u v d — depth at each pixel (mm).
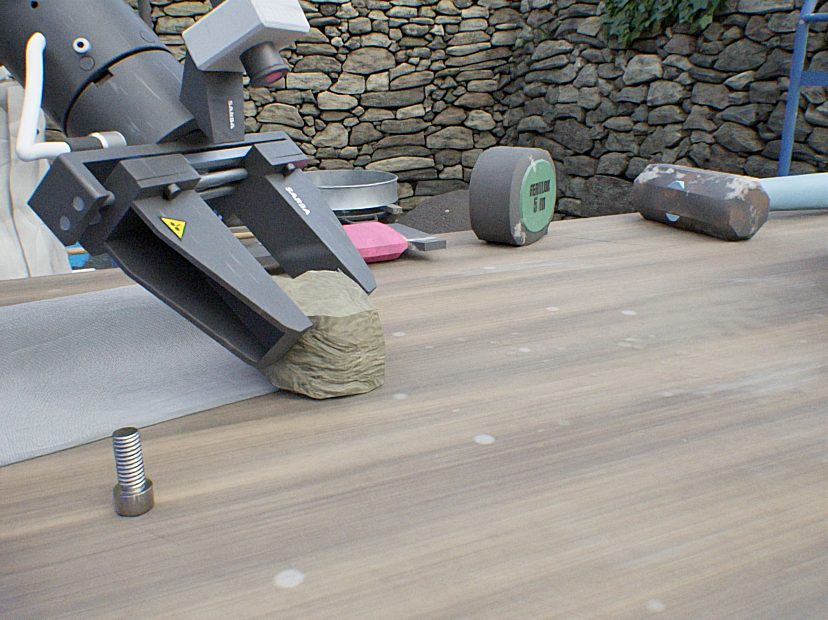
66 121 322
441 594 200
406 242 531
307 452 274
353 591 202
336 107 4280
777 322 404
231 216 366
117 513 238
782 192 644
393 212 2804
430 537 224
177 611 195
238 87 327
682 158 3276
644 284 475
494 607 195
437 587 203
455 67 4432
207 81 307
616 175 3710
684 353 362
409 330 398
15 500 246
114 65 311
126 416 302
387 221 2893
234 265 292
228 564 213
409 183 4520
